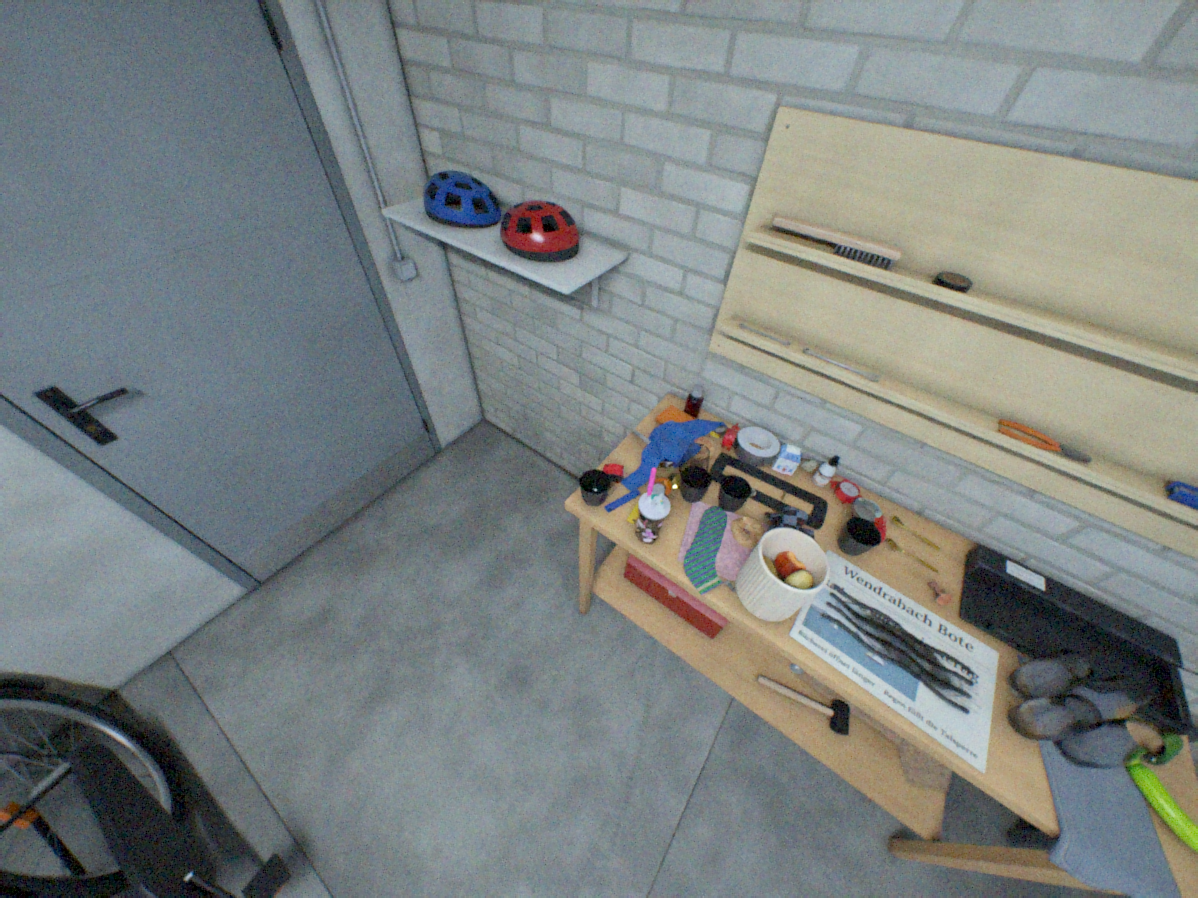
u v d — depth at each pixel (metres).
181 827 1.139
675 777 1.454
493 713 1.550
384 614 1.765
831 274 0.958
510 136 1.267
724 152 0.956
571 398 1.899
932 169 0.760
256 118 1.124
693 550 1.071
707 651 1.552
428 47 1.252
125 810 1.064
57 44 0.840
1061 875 0.876
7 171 0.860
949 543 1.141
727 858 1.325
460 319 2.051
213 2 0.974
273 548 1.780
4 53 0.800
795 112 0.826
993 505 1.068
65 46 0.848
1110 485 0.813
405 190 1.545
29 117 0.852
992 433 0.881
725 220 1.043
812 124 0.822
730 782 1.454
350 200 1.401
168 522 1.406
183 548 1.495
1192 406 0.743
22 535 1.140
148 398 1.213
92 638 1.393
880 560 1.094
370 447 1.952
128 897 1.201
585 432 1.993
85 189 0.950
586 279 1.143
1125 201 0.654
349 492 1.973
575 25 0.983
